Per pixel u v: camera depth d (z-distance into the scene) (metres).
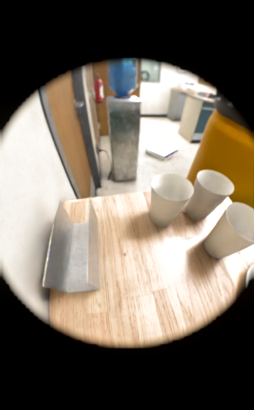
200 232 0.293
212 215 0.325
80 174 0.935
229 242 0.195
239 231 0.234
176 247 0.270
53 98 0.489
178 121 3.812
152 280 0.228
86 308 0.196
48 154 0.289
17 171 0.176
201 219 0.308
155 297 0.209
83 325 0.178
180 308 0.196
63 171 0.385
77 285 0.218
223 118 0.857
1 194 0.140
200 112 2.190
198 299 0.203
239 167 0.873
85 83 1.039
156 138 2.823
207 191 0.236
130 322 0.184
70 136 0.752
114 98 1.137
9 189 0.157
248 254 0.251
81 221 0.312
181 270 0.239
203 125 2.399
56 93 0.520
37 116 0.237
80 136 1.062
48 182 0.280
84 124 1.109
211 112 2.198
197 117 2.303
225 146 0.898
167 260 0.252
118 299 0.207
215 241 0.227
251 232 0.206
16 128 0.170
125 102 1.085
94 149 1.427
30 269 0.176
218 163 1.005
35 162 0.230
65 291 0.199
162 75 3.093
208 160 1.097
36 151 0.235
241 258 0.247
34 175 0.224
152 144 2.609
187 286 0.219
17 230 0.164
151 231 0.295
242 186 0.932
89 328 0.176
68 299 0.204
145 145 2.573
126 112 1.153
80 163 0.973
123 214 0.327
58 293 0.209
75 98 0.936
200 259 0.251
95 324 0.181
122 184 1.775
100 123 2.649
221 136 0.903
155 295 0.211
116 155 1.486
